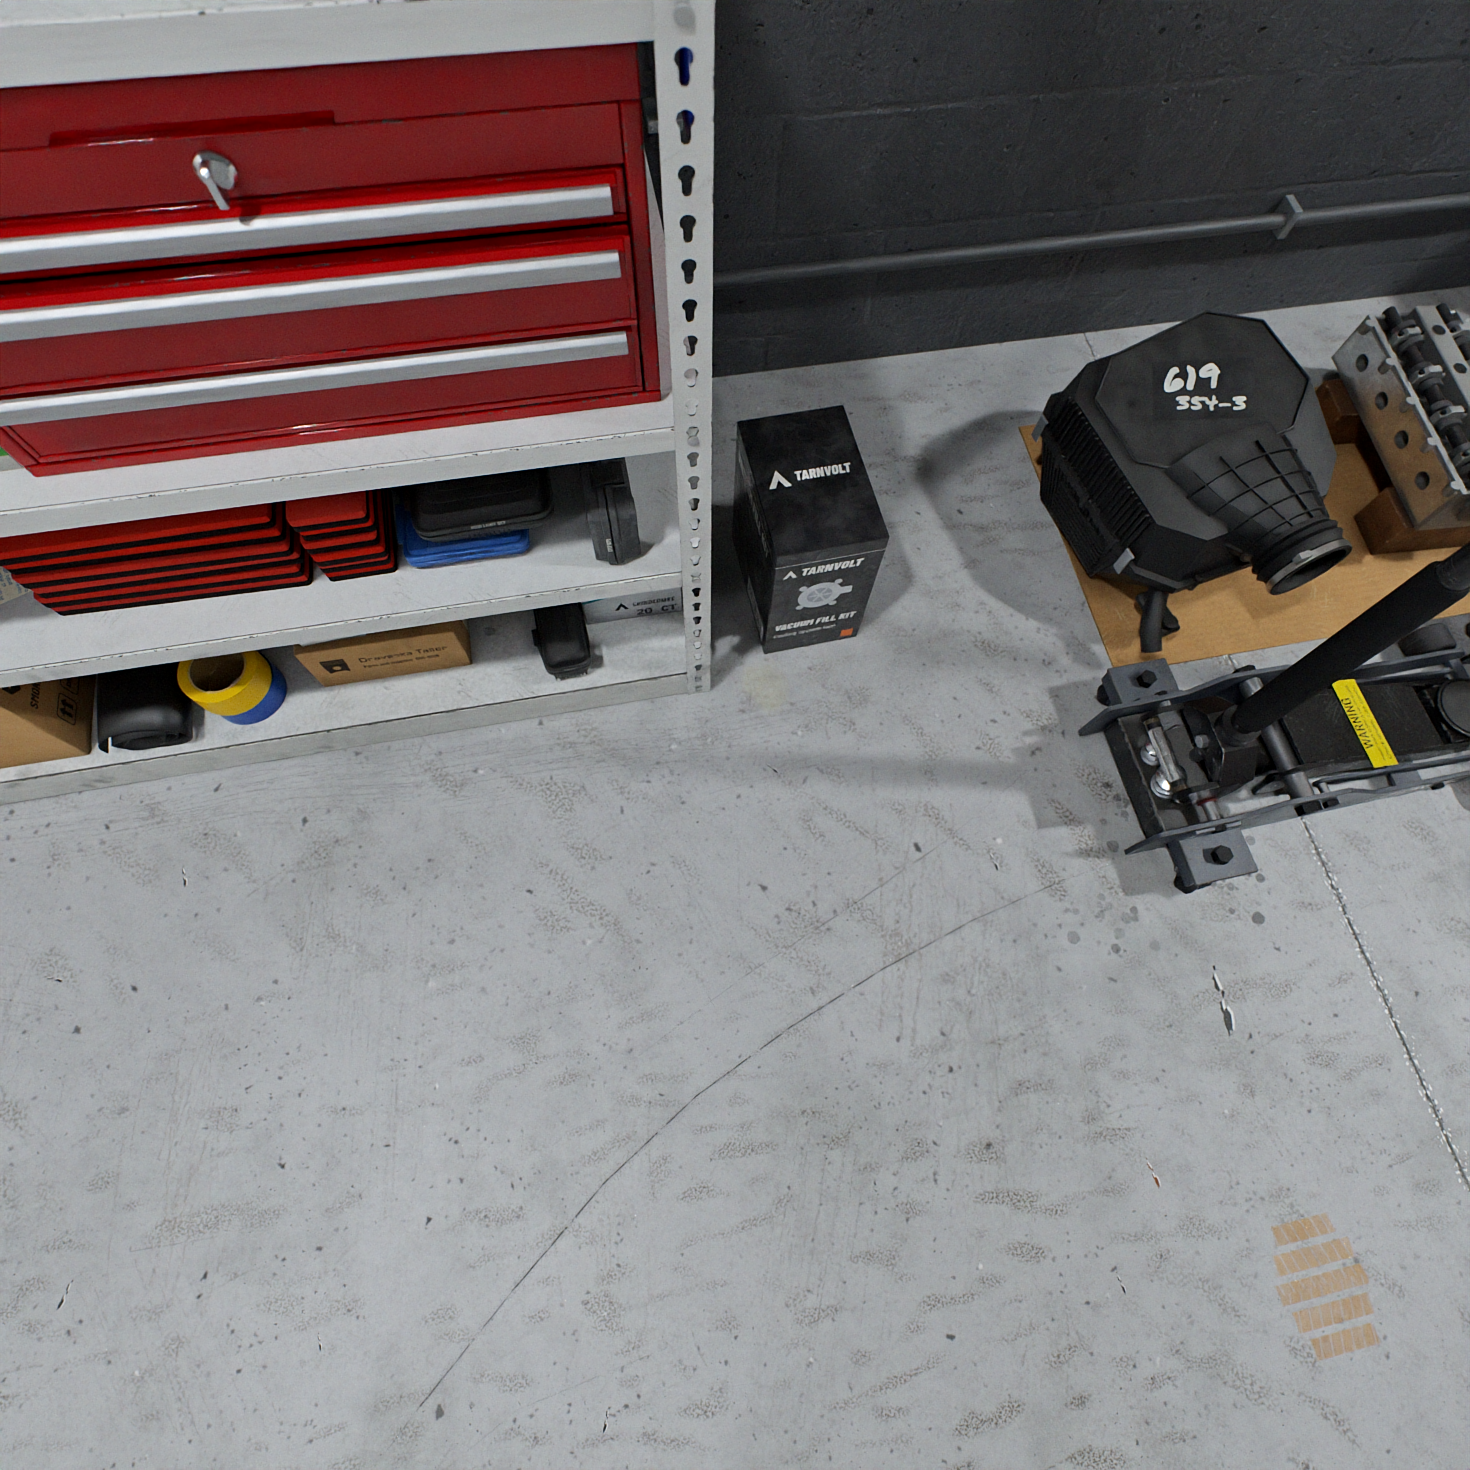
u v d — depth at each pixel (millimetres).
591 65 584
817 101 1267
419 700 1352
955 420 1712
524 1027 1249
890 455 1672
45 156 569
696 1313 1127
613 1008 1265
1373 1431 1115
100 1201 1141
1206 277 1743
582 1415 1081
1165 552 1362
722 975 1290
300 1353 1090
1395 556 1635
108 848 1315
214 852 1321
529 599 1100
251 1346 1090
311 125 577
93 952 1258
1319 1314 1162
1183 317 1836
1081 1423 1103
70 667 1035
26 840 1314
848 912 1335
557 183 649
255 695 1271
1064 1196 1201
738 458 1355
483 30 521
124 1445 1047
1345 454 1723
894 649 1512
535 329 756
